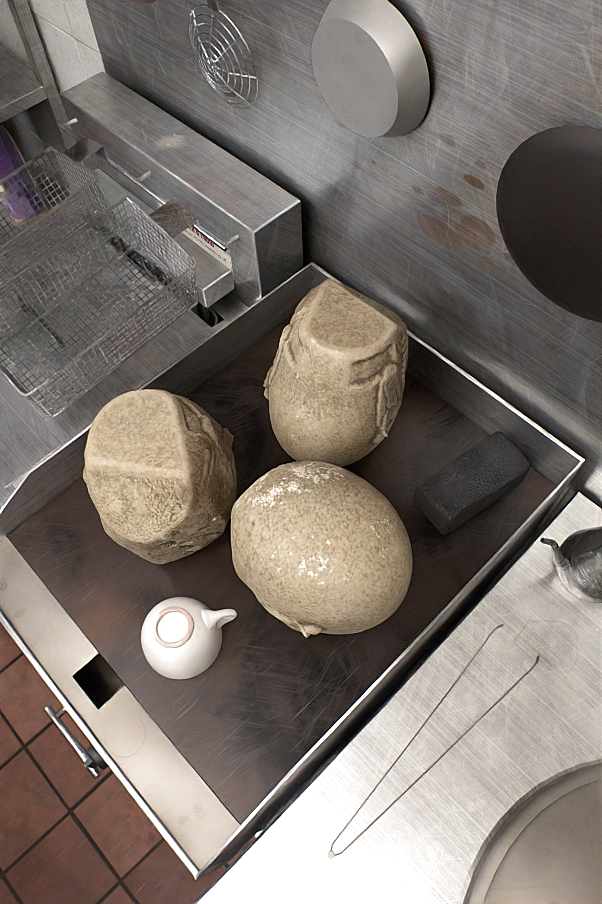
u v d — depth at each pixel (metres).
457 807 0.778
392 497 0.982
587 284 0.707
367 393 0.842
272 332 1.142
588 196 0.632
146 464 0.746
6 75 1.430
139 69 1.143
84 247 1.149
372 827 0.771
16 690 1.732
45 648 0.899
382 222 0.929
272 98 0.929
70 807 1.590
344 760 0.809
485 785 0.789
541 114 0.639
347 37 0.700
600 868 0.706
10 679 1.747
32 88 1.399
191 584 0.926
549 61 0.597
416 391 1.073
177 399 0.810
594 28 0.547
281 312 1.132
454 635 0.879
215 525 0.842
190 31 0.943
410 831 0.768
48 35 1.319
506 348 0.906
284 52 0.849
